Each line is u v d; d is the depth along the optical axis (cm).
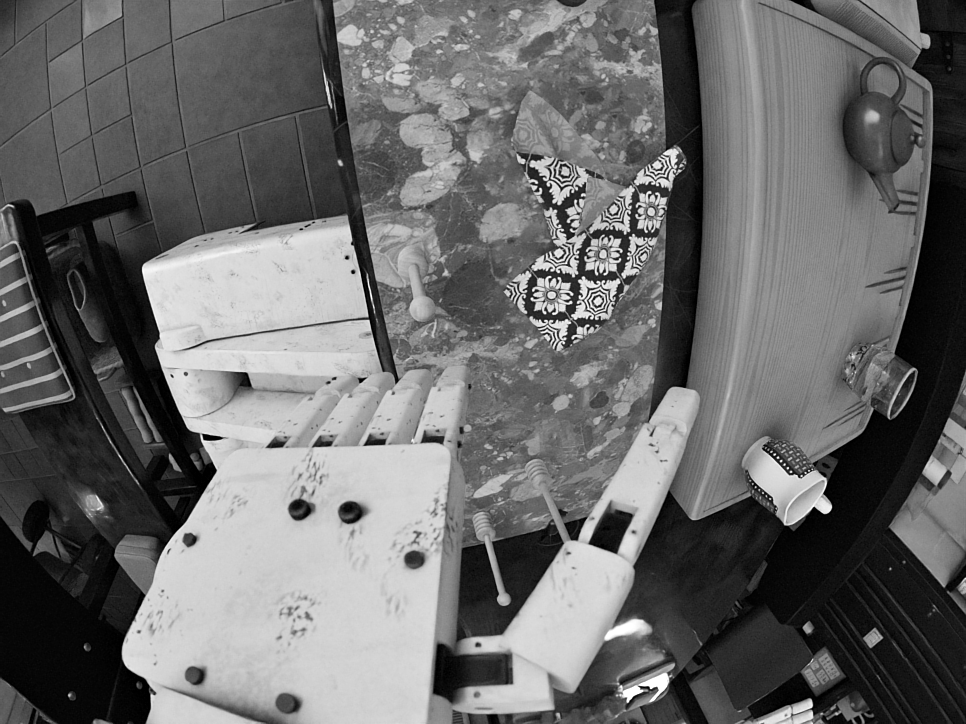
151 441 103.2
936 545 88.9
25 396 45.1
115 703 47.4
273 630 6.6
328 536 8.9
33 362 43.1
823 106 21.2
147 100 64.4
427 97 23.0
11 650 27.8
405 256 25.4
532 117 24.0
